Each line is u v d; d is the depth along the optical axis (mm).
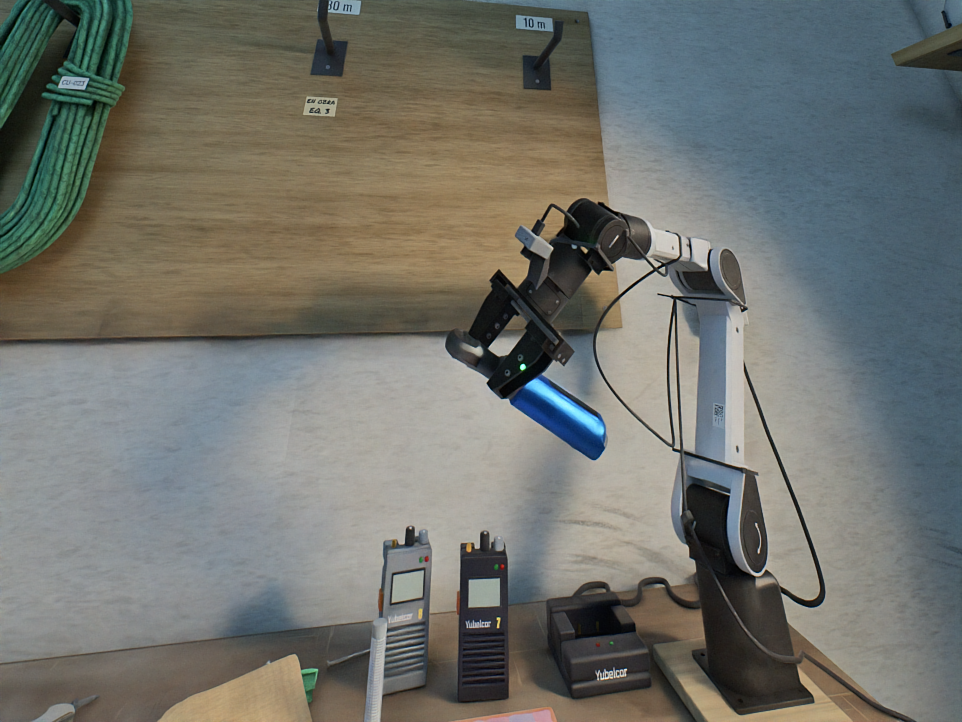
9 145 831
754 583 549
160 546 653
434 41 1079
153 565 644
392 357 802
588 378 839
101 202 815
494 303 637
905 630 755
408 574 574
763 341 921
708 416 655
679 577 736
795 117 1183
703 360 707
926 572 795
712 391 672
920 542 813
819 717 484
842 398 898
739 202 1048
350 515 702
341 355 790
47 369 717
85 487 667
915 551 806
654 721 498
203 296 779
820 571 687
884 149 1186
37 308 734
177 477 688
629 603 668
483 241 897
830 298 984
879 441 875
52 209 736
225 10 1023
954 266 1070
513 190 953
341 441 739
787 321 947
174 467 692
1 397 694
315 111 955
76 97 797
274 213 856
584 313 870
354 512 704
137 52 947
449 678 550
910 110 1261
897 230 1086
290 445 726
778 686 512
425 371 801
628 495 772
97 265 773
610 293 894
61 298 745
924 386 935
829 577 769
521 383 558
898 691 719
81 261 772
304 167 902
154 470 687
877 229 1078
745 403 865
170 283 779
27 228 721
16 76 819
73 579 626
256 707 487
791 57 1273
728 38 1264
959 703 725
